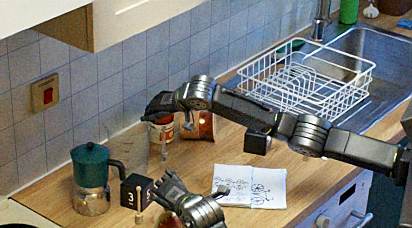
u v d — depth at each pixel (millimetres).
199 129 2579
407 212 1915
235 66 3026
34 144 2368
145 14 2037
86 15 1913
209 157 2549
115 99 2574
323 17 3401
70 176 2445
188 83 2227
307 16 3305
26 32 2205
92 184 2249
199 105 2196
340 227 2674
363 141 2201
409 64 3268
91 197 2269
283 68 2824
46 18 1590
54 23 1984
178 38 2715
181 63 2772
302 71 3025
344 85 2943
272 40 3164
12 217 2277
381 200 2931
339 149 2203
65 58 2348
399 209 3104
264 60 2850
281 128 2225
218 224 1923
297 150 2255
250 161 2538
